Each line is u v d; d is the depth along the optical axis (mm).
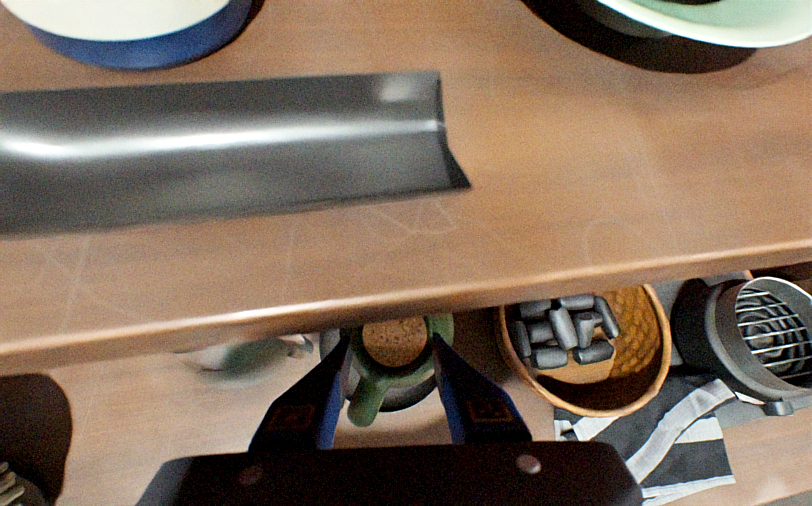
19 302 73
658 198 101
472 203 94
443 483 93
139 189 82
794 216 104
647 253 94
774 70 128
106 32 84
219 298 77
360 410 185
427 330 191
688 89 119
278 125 89
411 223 89
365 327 180
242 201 84
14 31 97
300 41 108
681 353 496
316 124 91
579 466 97
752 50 131
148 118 82
